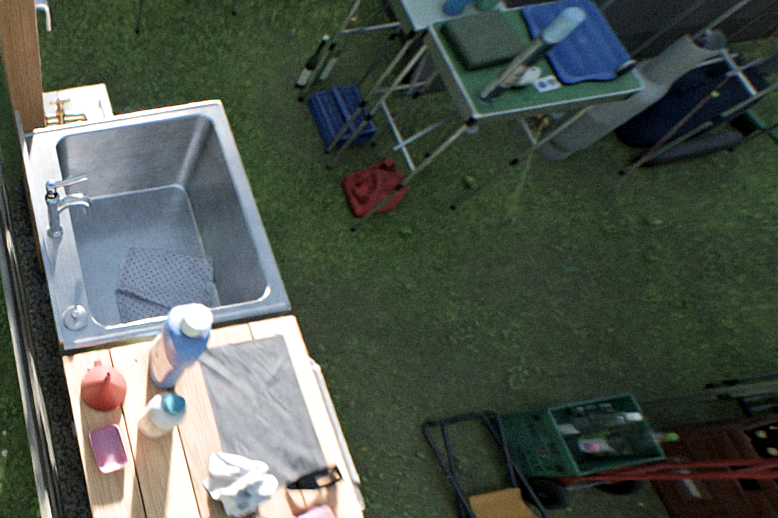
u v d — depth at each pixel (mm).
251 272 932
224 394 821
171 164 1120
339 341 1755
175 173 1155
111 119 980
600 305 1784
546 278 1817
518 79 1203
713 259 1831
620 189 1921
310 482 743
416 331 1765
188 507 772
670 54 1541
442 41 1341
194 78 2102
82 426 810
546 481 1504
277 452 793
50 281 815
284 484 779
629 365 1720
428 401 1693
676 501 1549
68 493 1619
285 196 1931
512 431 1581
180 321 615
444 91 2066
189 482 782
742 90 1749
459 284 1815
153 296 1098
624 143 1975
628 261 1833
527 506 1591
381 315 1784
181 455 795
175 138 1039
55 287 879
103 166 1082
